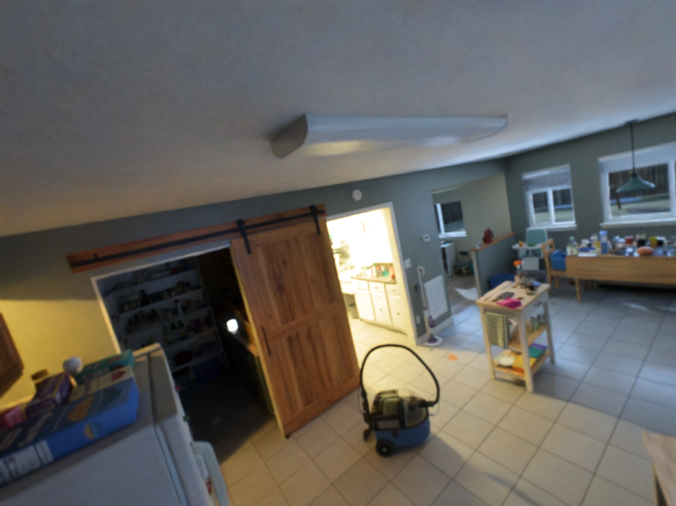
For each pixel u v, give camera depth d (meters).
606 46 0.848
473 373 3.317
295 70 0.585
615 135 4.431
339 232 6.263
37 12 0.334
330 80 0.664
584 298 4.491
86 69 0.447
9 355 1.107
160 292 4.239
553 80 1.076
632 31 0.781
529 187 5.535
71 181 1.009
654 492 1.465
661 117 4.036
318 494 2.299
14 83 0.445
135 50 0.429
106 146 0.765
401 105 0.965
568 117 2.144
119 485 0.771
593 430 2.334
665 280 3.543
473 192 6.407
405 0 0.449
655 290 4.276
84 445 0.780
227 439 3.134
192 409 3.835
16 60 0.400
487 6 0.514
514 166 5.628
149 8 0.360
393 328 4.807
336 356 3.327
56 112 0.550
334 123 0.895
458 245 7.050
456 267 6.877
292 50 0.514
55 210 1.433
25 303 1.935
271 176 1.821
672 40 0.931
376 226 4.803
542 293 2.949
